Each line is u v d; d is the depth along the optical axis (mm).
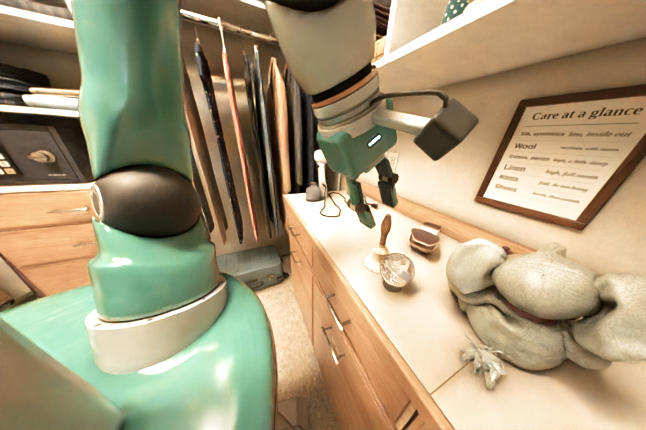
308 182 1195
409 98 765
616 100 346
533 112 445
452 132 100
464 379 260
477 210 597
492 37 342
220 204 1243
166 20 199
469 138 586
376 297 389
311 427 799
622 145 347
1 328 103
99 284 196
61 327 244
